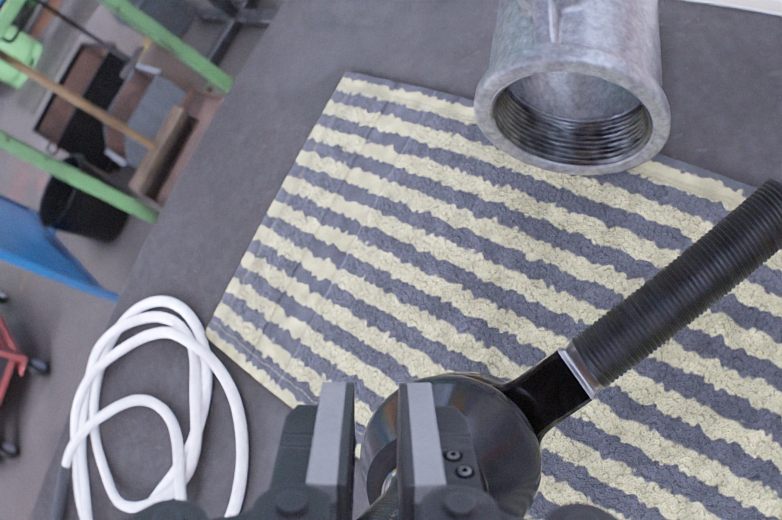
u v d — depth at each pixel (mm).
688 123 230
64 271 1668
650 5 202
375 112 316
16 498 1951
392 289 275
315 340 288
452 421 120
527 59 186
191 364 320
